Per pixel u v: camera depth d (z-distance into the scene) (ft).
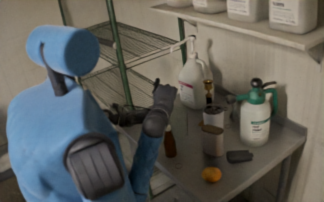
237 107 5.119
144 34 7.152
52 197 2.175
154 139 2.867
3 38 7.184
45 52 2.247
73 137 2.073
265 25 3.483
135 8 7.212
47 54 2.231
